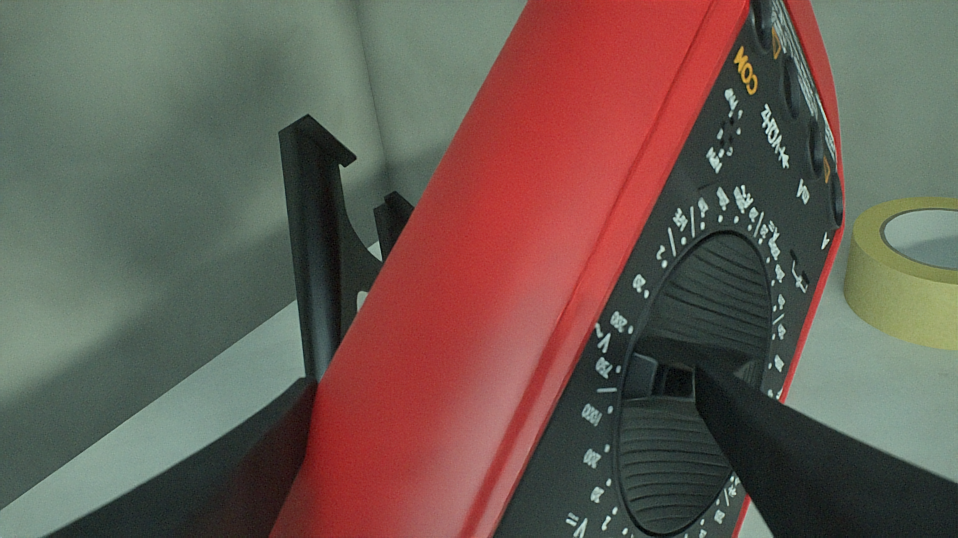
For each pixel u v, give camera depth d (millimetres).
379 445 131
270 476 118
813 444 103
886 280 519
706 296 171
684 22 149
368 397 137
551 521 135
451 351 133
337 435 137
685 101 145
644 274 143
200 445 523
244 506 106
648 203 139
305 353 191
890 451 451
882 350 522
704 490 181
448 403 129
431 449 127
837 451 100
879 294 529
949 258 579
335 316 204
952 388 487
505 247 138
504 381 129
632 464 157
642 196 139
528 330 131
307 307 198
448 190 154
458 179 154
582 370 134
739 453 124
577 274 134
